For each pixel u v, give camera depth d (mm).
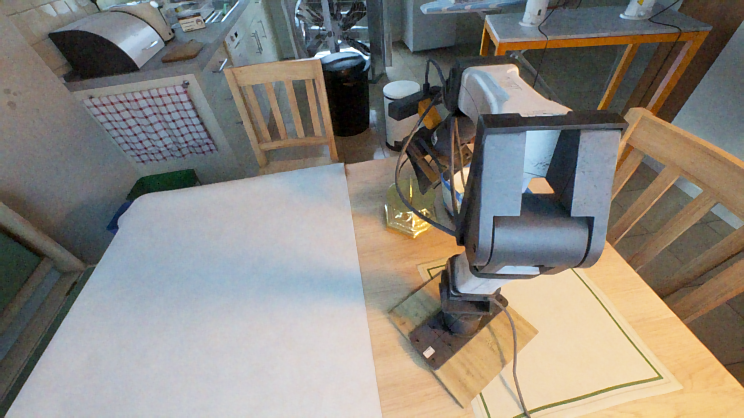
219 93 1635
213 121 1538
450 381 490
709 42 1608
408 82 2109
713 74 1504
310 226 777
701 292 619
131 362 569
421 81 3128
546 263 232
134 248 771
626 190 1767
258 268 698
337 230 759
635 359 496
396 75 3303
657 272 1386
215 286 674
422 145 544
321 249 720
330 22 2932
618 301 567
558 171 232
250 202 867
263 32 3057
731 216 1520
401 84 2093
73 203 1271
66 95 1326
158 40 1552
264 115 2477
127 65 1327
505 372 500
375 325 578
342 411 481
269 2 3644
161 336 601
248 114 1348
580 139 203
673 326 526
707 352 493
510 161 212
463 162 549
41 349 911
